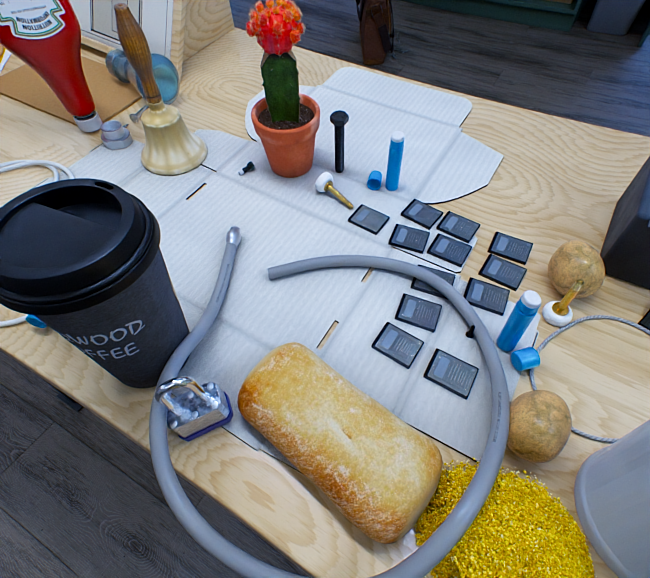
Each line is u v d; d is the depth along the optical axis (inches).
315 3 114.38
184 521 11.80
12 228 10.55
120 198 10.96
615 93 85.43
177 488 11.96
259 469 12.97
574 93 86.13
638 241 15.45
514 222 18.88
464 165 21.11
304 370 12.97
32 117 24.19
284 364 13.09
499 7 103.79
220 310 16.29
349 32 104.78
